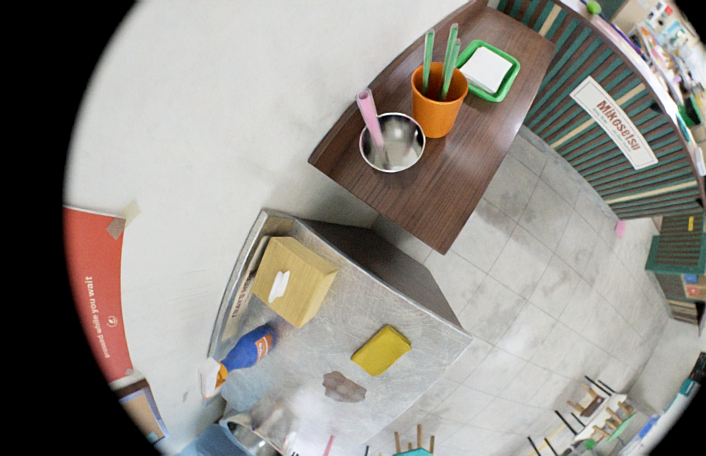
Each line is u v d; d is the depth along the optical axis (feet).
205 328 0.838
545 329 4.127
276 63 0.550
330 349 1.222
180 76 0.257
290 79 0.666
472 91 1.381
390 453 3.754
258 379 1.185
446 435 3.833
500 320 4.198
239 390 1.163
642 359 3.627
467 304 4.257
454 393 4.019
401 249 4.396
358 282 1.265
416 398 1.172
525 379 3.986
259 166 0.818
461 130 1.379
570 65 2.068
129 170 0.218
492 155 1.359
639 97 1.440
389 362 1.161
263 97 0.609
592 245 4.294
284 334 1.233
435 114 1.069
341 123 1.157
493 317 4.211
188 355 0.675
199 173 0.515
